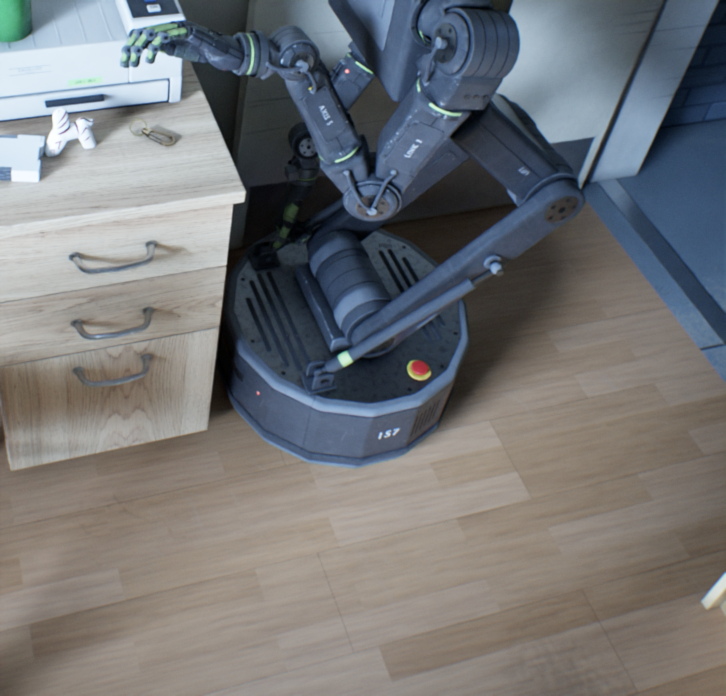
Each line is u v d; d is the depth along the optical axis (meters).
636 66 2.619
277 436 2.080
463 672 1.849
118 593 1.905
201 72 2.363
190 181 1.669
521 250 1.940
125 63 1.389
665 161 2.973
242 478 2.102
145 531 1.999
